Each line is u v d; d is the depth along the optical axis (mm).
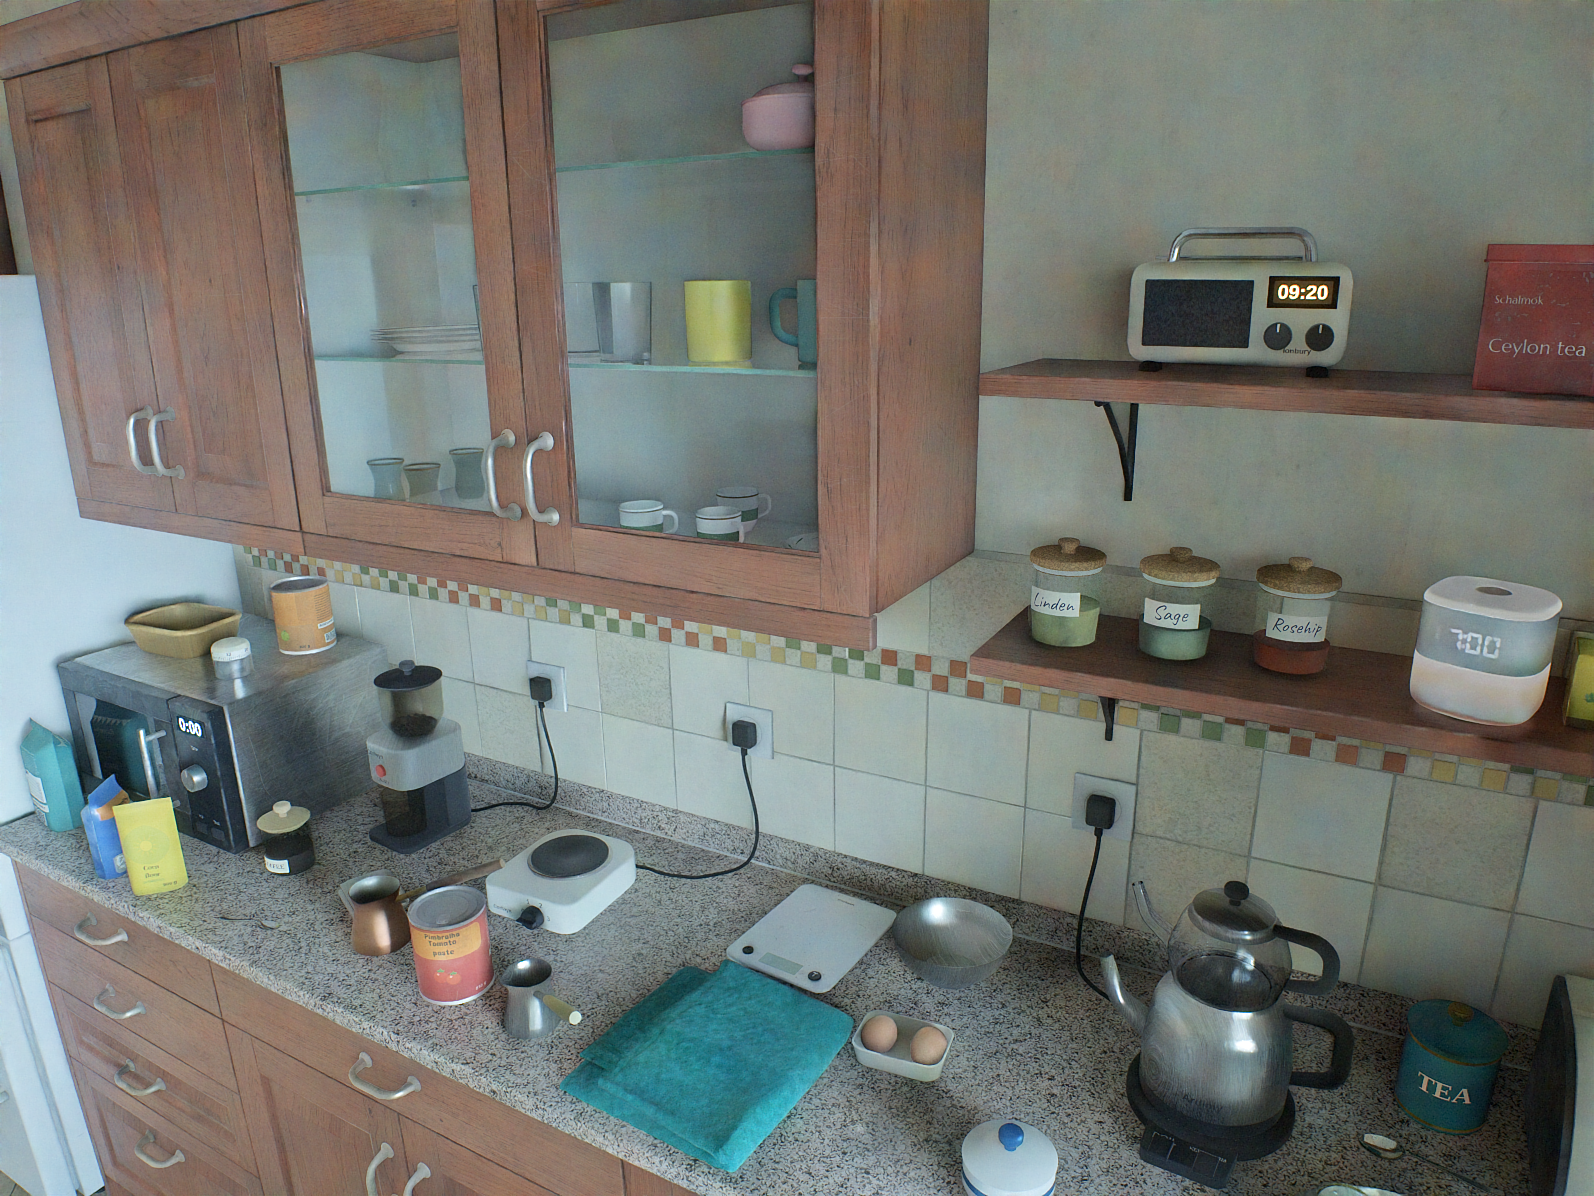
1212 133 1187
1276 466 1246
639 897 1665
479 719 2021
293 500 1614
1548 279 925
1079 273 1298
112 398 1789
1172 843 1420
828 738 1644
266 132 1443
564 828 1877
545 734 1905
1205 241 1220
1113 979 1233
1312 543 1249
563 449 1330
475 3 1222
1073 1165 1144
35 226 1776
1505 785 1206
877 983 1455
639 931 1578
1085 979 1447
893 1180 1130
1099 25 1213
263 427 1605
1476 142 1069
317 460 1564
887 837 1639
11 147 2324
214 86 1482
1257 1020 1123
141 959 1732
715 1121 1185
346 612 2132
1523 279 935
